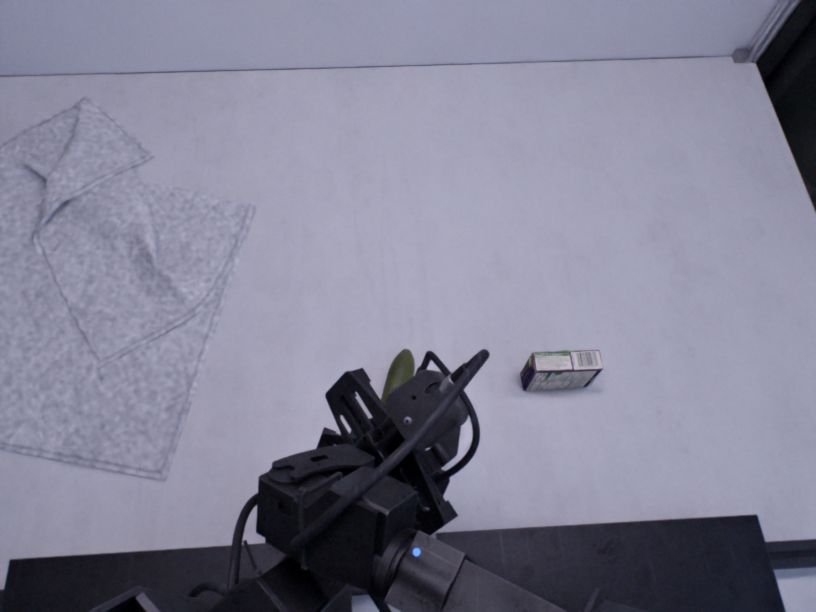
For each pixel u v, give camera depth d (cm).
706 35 103.6
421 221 92.6
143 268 86.0
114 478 76.2
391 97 102.6
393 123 100.4
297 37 99.0
